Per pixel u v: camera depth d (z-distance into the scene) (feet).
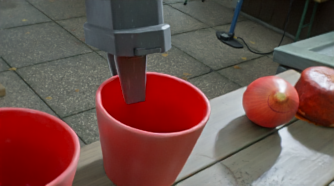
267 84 1.619
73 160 0.953
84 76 6.913
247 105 1.656
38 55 7.304
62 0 9.863
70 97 6.306
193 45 8.692
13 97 6.067
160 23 1.224
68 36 8.165
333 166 1.574
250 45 9.185
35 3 9.448
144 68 1.332
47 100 6.140
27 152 1.147
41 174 1.170
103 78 6.952
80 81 6.755
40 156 1.143
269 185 1.427
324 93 1.737
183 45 8.613
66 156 1.059
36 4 9.403
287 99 1.564
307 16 9.446
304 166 1.548
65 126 1.060
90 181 1.315
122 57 1.285
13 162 1.160
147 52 1.151
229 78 7.648
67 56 7.434
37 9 9.191
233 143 1.611
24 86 6.370
